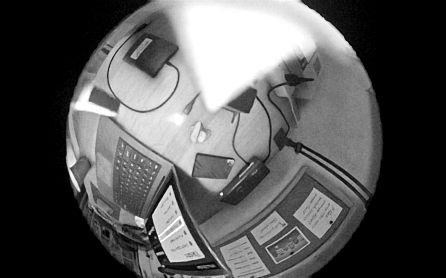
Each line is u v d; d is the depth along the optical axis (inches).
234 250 7.29
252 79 5.16
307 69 8.10
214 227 12.19
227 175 9.91
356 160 3.29
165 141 7.04
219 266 2.01
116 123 4.56
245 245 7.20
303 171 8.49
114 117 4.48
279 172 11.40
